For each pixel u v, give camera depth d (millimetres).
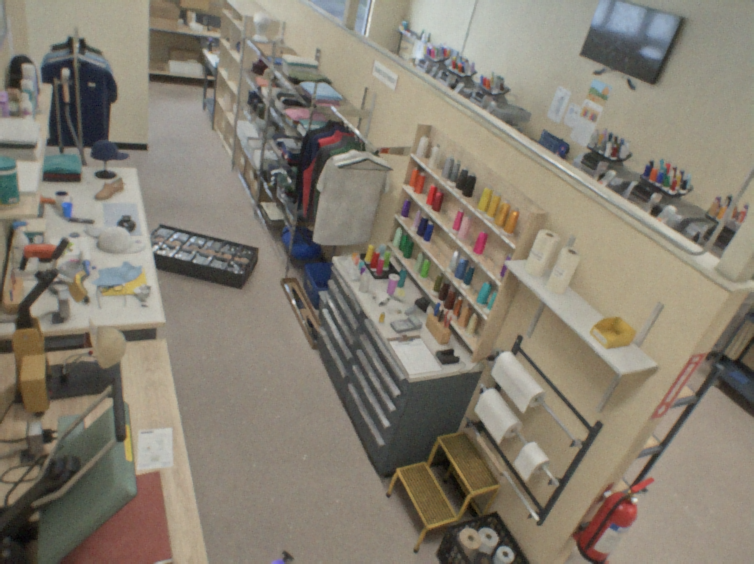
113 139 6642
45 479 1727
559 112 7488
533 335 2883
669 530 3684
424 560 3117
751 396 4918
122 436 1583
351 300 3620
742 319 4960
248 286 4952
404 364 3104
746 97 5328
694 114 5804
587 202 2523
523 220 2882
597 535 2547
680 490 4019
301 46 5776
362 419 3641
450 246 3489
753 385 5156
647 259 2260
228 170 6932
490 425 2969
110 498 1628
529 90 7979
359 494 3389
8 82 3650
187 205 5946
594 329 2278
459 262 3277
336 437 3726
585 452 2589
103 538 1900
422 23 10421
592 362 2543
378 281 3788
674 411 4804
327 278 5213
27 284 2962
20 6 4502
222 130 7578
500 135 3014
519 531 3055
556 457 2776
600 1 6642
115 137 6639
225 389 3863
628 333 2228
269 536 3032
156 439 2447
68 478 1714
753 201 5322
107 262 3285
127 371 2741
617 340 2223
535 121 7903
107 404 2546
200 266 4806
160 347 2933
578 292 2597
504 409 2928
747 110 5326
